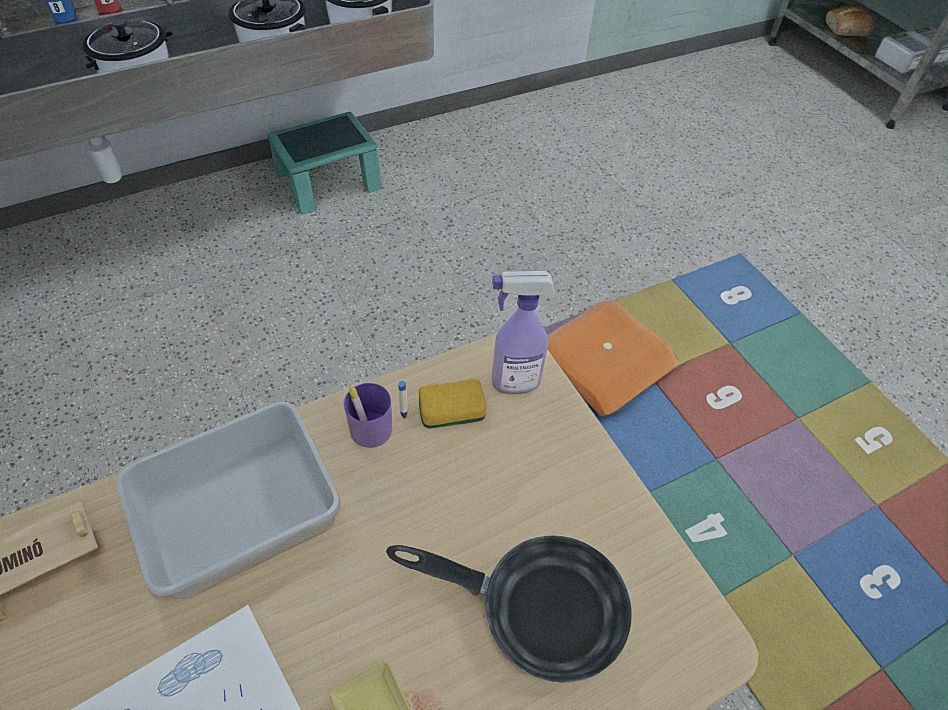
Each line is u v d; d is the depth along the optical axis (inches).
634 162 110.54
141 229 96.61
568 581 39.48
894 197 108.00
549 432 45.85
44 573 36.60
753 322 89.74
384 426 43.19
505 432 45.72
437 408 44.92
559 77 122.73
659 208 103.70
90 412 77.74
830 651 64.20
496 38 111.28
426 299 90.41
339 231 97.80
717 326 89.05
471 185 105.26
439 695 35.64
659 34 126.65
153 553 38.32
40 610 37.35
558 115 117.92
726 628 38.30
